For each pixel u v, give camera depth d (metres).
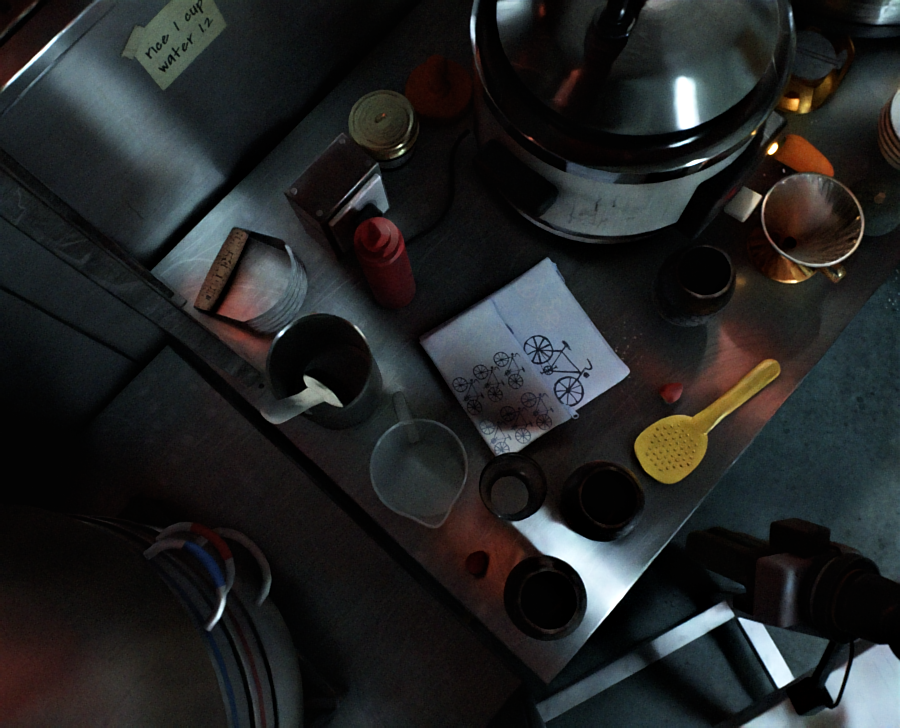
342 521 1.111
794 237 0.962
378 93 0.985
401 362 0.973
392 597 1.082
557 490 0.925
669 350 0.955
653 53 0.724
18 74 0.676
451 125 1.046
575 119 0.755
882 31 0.995
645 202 0.836
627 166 0.765
